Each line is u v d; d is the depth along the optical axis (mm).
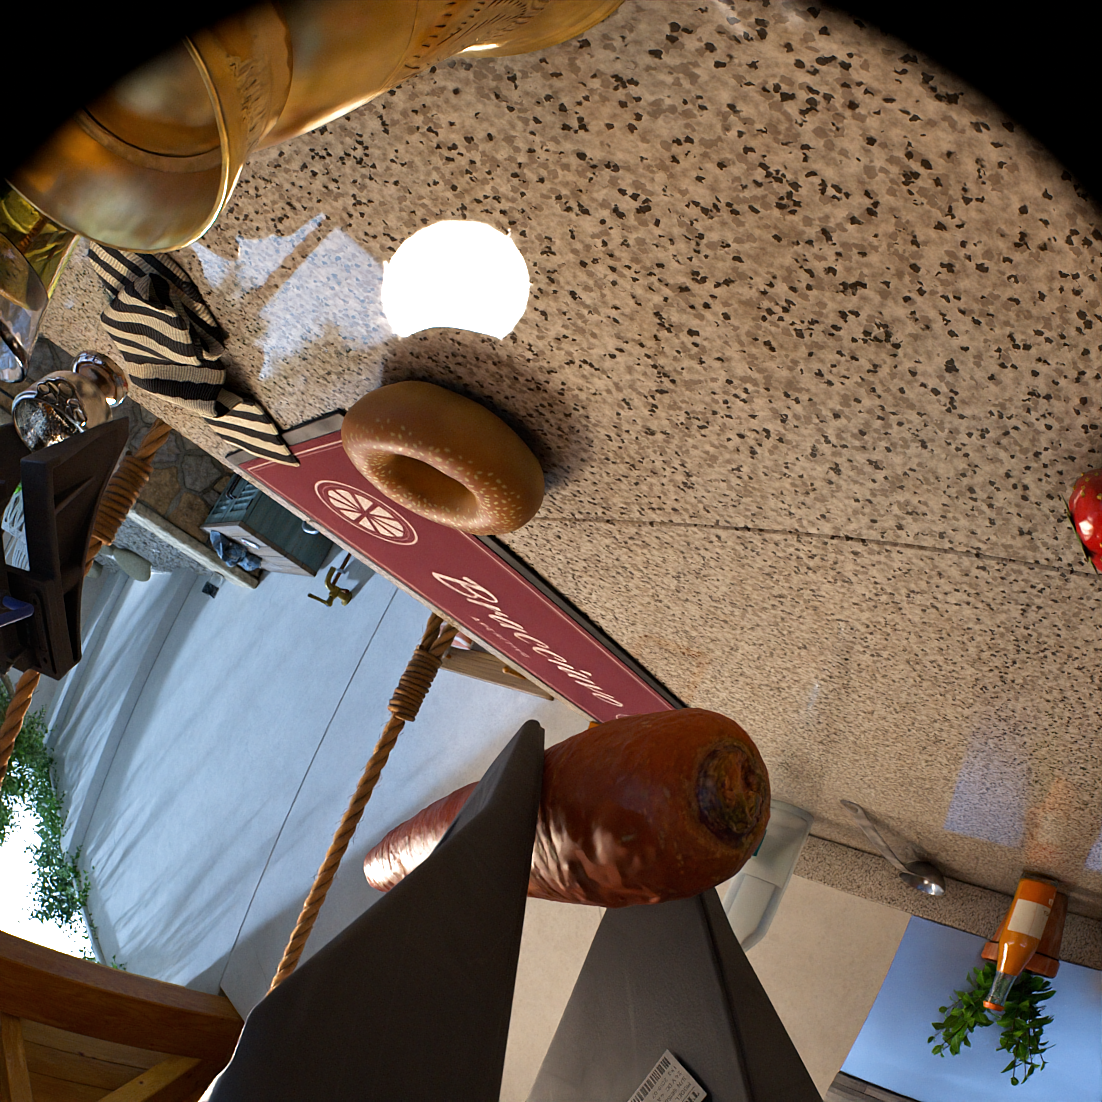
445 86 114
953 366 137
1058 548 171
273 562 2619
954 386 143
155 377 329
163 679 3314
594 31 87
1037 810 404
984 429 150
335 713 2023
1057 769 322
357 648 2103
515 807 85
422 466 320
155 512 2502
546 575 446
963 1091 668
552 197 146
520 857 77
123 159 63
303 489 474
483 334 223
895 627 287
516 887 72
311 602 2461
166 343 280
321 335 261
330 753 1950
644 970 95
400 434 260
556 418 260
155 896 2368
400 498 328
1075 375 110
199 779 2482
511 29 80
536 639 601
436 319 224
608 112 111
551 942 1235
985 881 747
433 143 137
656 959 94
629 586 400
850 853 954
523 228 162
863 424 179
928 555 222
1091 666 214
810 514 241
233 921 1923
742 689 486
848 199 107
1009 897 757
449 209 163
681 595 377
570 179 137
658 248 151
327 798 1865
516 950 65
